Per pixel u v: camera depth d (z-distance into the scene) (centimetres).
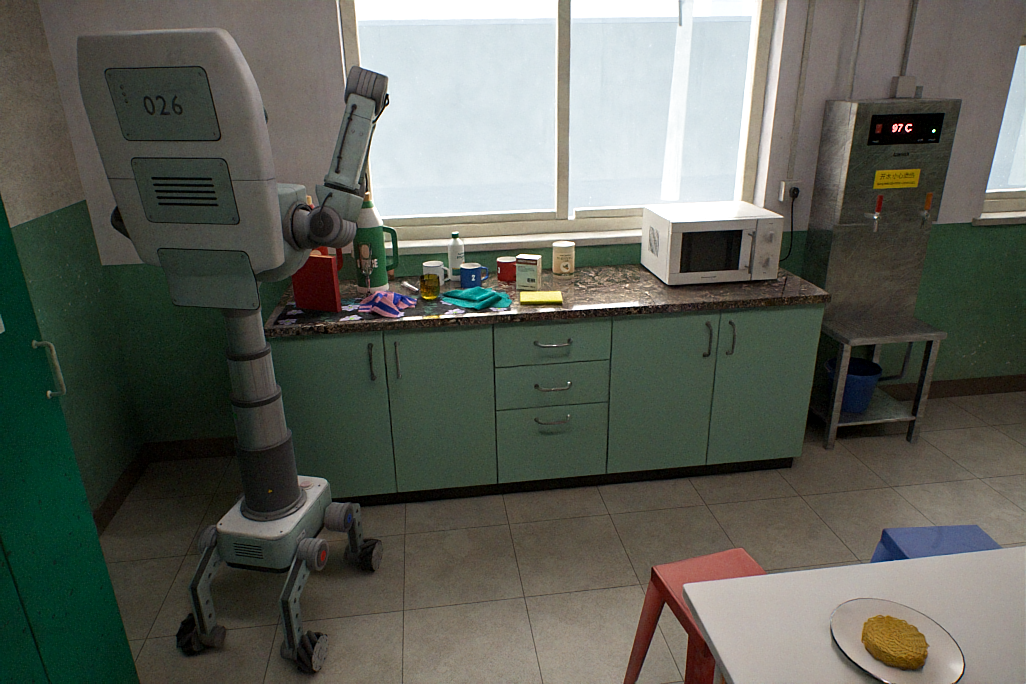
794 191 300.1
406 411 258.1
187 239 170.5
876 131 276.6
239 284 173.6
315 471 262.1
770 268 274.7
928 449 310.2
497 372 257.2
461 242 283.7
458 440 265.4
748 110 303.9
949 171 314.1
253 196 161.3
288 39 259.6
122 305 286.6
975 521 260.8
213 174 160.4
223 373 302.9
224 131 155.3
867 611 117.3
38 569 142.9
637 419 272.6
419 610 223.0
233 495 286.6
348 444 259.8
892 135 278.6
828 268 299.8
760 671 107.2
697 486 286.2
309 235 173.5
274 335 238.8
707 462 284.4
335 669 201.5
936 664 107.2
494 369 257.6
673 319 259.0
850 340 288.0
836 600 121.2
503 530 261.2
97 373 270.4
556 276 288.2
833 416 304.5
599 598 226.5
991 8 290.1
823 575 127.2
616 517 267.4
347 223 174.7
